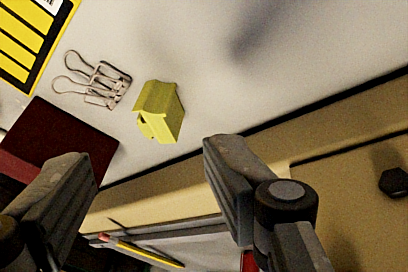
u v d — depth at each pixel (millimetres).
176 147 201
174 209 196
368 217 86
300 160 125
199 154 188
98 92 166
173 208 195
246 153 65
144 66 143
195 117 170
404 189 79
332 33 109
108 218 247
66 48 141
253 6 107
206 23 117
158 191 195
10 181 1907
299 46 117
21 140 159
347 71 123
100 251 2305
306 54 120
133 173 249
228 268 324
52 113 180
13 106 194
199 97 155
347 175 101
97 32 129
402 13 95
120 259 2394
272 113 155
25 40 139
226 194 54
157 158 219
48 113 178
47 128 174
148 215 218
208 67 137
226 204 56
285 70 130
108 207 239
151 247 297
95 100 173
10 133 156
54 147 172
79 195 65
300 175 118
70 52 140
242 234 51
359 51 113
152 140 199
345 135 113
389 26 100
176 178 189
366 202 90
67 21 126
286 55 123
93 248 2263
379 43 107
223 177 58
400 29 100
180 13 115
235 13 111
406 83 104
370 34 105
